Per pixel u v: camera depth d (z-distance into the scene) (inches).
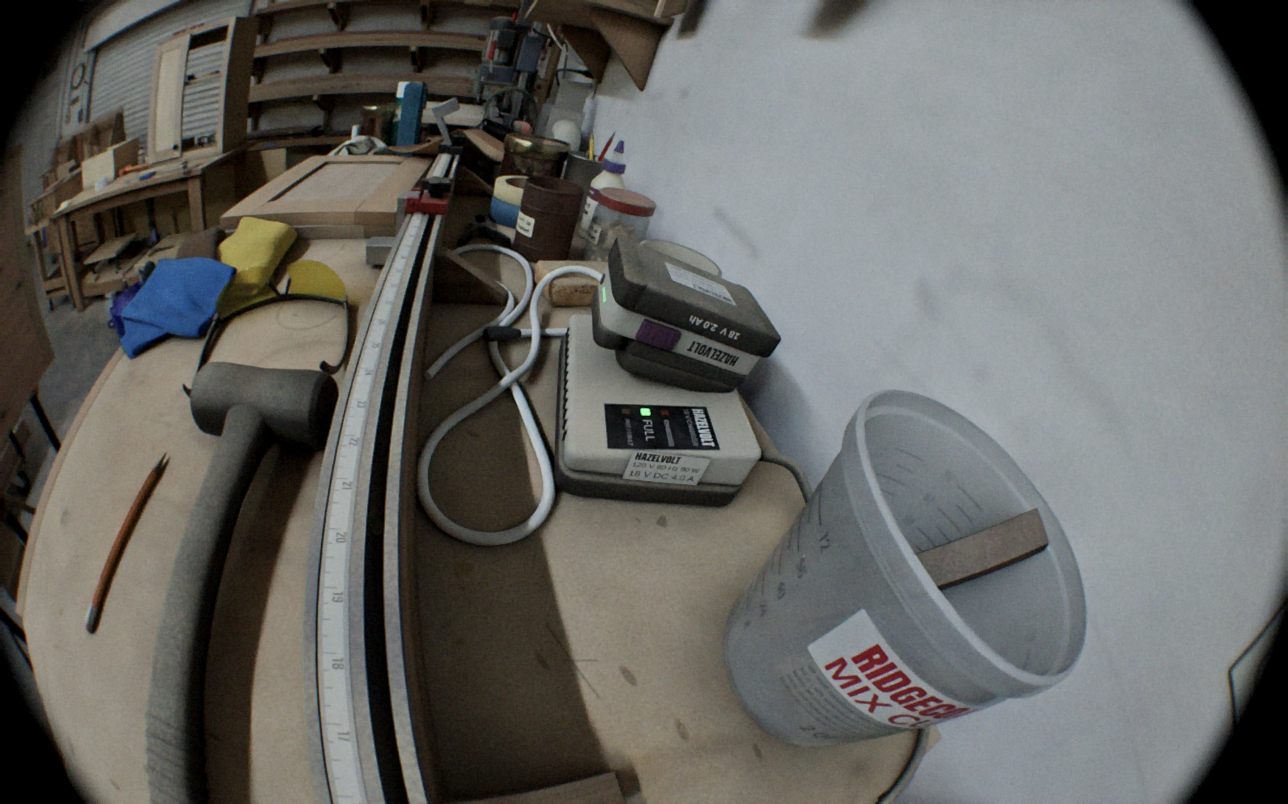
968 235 8.97
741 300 11.82
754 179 17.57
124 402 6.61
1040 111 5.81
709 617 9.05
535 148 24.18
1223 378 2.26
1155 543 3.83
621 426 10.53
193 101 63.99
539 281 18.21
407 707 3.89
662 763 6.18
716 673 7.97
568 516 10.19
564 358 13.59
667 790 5.74
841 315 13.69
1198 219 2.28
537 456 11.14
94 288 36.56
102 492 4.60
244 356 10.19
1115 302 5.18
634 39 25.16
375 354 8.48
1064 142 5.47
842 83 12.13
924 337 10.70
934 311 10.32
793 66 14.26
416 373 9.98
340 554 5.09
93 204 26.47
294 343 11.43
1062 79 4.72
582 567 9.23
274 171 65.17
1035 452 7.44
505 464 10.81
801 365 15.57
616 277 10.09
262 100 74.43
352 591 4.75
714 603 9.37
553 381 13.92
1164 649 2.59
